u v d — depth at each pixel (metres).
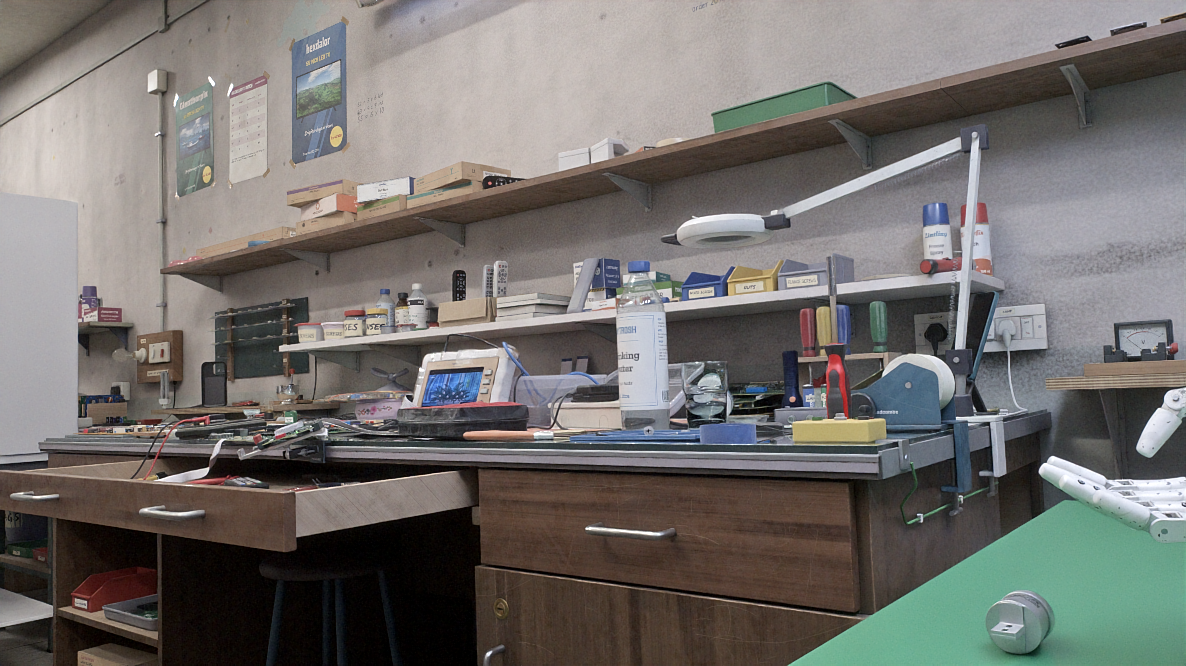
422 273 2.766
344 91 3.047
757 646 0.963
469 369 1.656
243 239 3.263
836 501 0.914
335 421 1.482
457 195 2.389
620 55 2.297
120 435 2.064
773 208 2.009
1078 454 1.610
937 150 1.323
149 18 3.994
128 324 3.989
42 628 3.418
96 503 1.340
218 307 3.542
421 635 2.413
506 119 2.552
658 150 1.947
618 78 2.299
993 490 1.263
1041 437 1.649
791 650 0.938
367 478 1.556
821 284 1.705
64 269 2.741
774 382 1.974
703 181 2.128
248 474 1.858
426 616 2.432
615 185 2.219
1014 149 1.692
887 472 0.898
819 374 1.928
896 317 1.826
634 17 2.272
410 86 2.827
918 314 1.768
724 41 2.102
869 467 0.884
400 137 2.852
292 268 3.220
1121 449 1.563
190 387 3.667
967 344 1.444
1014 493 1.661
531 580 1.174
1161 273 1.537
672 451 1.070
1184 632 0.496
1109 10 1.598
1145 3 1.563
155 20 3.956
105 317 3.933
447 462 1.276
